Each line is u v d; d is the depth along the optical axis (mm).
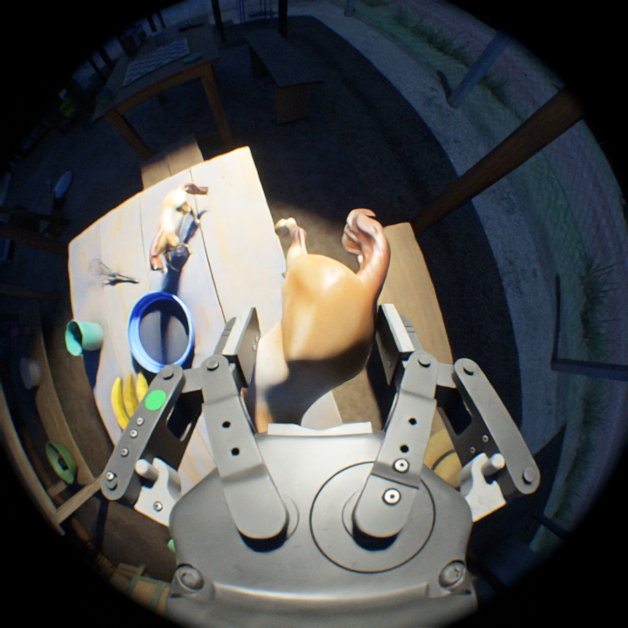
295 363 102
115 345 451
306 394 113
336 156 1289
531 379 1366
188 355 463
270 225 496
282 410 116
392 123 1349
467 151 1405
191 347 450
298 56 853
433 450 790
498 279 1358
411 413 59
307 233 1250
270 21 1360
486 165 520
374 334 118
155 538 1035
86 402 1070
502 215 1398
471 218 1360
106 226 458
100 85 1129
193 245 479
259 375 116
